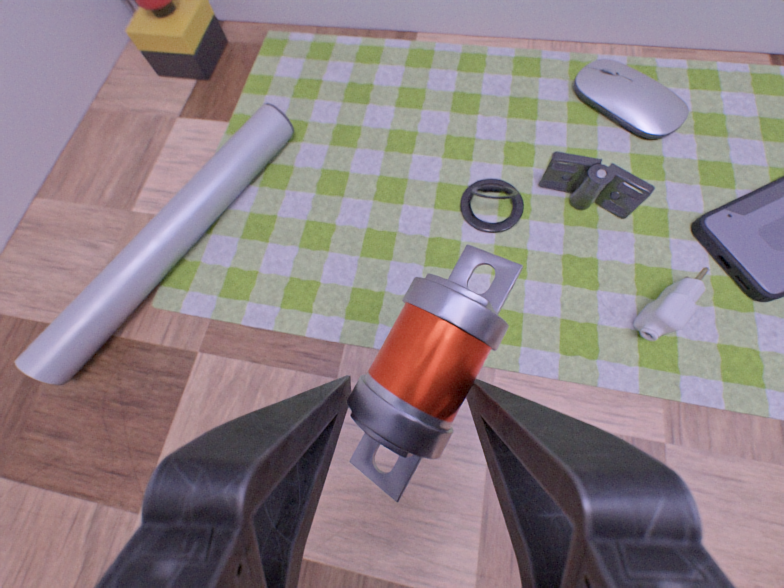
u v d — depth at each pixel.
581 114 0.357
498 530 0.245
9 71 0.337
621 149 0.340
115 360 0.307
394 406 0.114
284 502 0.099
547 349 0.281
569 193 0.328
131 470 0.275
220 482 0.066
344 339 0.296
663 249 0.303
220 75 0.417
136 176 0.374
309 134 0.373
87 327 0.282
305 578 0.244
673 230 0.308
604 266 0.301
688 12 0.351
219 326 0.311
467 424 0.270
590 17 0.371
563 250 0.309
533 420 0.091
